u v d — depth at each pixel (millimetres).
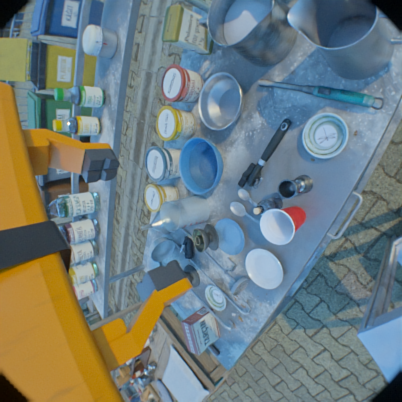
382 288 611
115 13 455
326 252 1282
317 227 530
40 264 66
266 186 608
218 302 812
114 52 475
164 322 1393
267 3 415
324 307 1336
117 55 473
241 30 467
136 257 3033
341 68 380
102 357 61
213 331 830
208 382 1099
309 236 547
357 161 446
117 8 447
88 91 499
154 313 82
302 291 1427
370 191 1074
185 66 739
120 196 3071
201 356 1262
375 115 406
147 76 2201
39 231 72
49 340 55
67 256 84
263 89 564
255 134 604
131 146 2630
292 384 1582
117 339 70
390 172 994
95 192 691
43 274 65
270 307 664
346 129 431
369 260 1121
